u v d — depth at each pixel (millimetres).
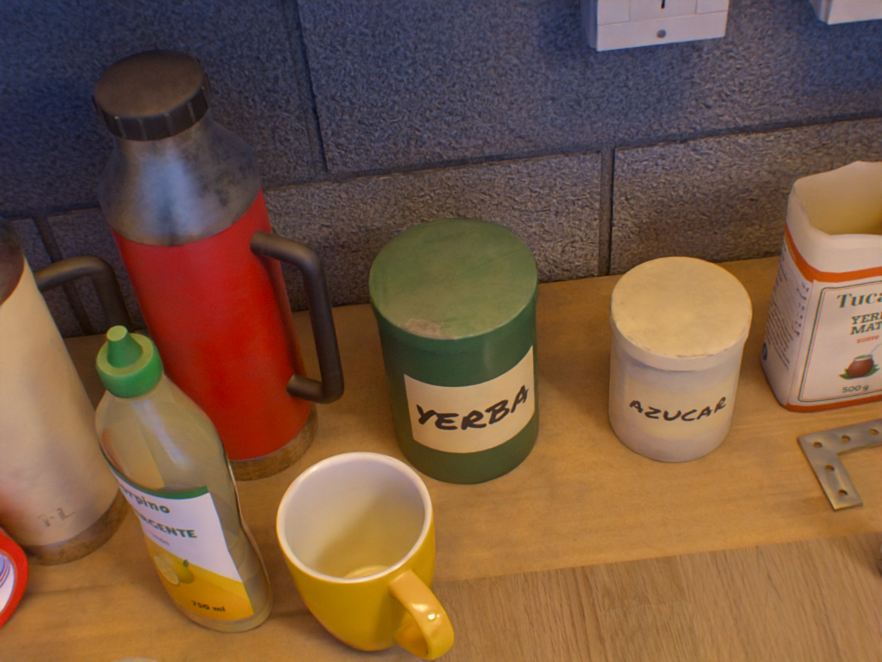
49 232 892
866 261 753
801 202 791
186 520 683
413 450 837
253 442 829
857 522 799
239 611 758
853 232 823
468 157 868
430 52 801
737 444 847
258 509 842
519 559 800
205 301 727
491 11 783
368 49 796
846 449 833
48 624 795
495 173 882
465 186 888
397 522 768
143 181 678
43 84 794
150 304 740
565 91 834
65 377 745
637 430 829
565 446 857
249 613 763
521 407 807
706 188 911
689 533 804
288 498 717
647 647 752
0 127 815
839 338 803
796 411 860
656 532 806
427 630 670
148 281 721
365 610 698
